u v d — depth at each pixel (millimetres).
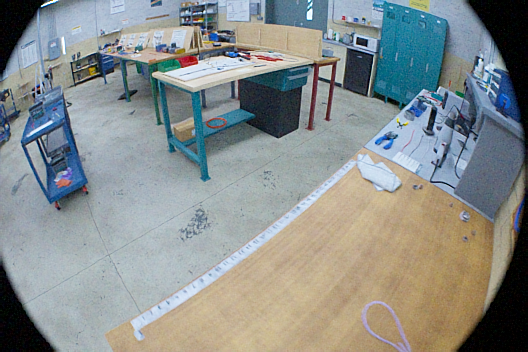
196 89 1672
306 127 3083
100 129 3139
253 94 2821
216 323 449
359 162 902
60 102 1985
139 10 6307
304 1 4851
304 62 2391
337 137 2915
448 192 776
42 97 2368
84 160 2493
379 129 3159
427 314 411
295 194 2105
